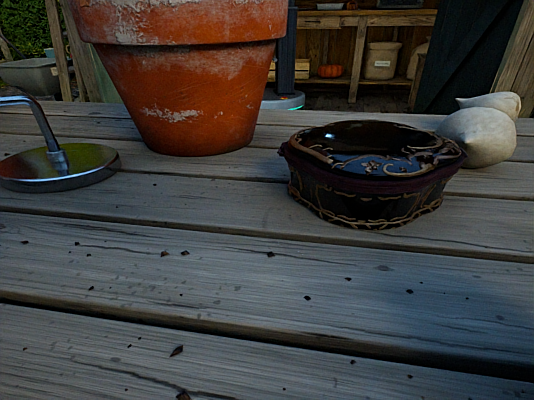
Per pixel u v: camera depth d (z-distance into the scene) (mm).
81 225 223
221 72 267
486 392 124
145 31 234
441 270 181
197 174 291
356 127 242
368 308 159
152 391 126
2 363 136
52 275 181
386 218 210
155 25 231
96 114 454
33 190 260
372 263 187
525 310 157
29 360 137
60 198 255
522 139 351
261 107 2600
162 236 211
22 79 2464
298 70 3473
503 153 266
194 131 299
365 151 204
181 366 134
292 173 238
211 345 143
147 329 150
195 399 123
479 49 1414
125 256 194
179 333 148
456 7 1560
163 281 176
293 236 214
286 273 180
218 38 242
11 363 136
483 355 137
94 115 450
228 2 231
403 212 211
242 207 240
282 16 271
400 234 210
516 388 125
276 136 369
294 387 126
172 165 305
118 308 163
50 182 257
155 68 258
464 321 152
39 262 191
